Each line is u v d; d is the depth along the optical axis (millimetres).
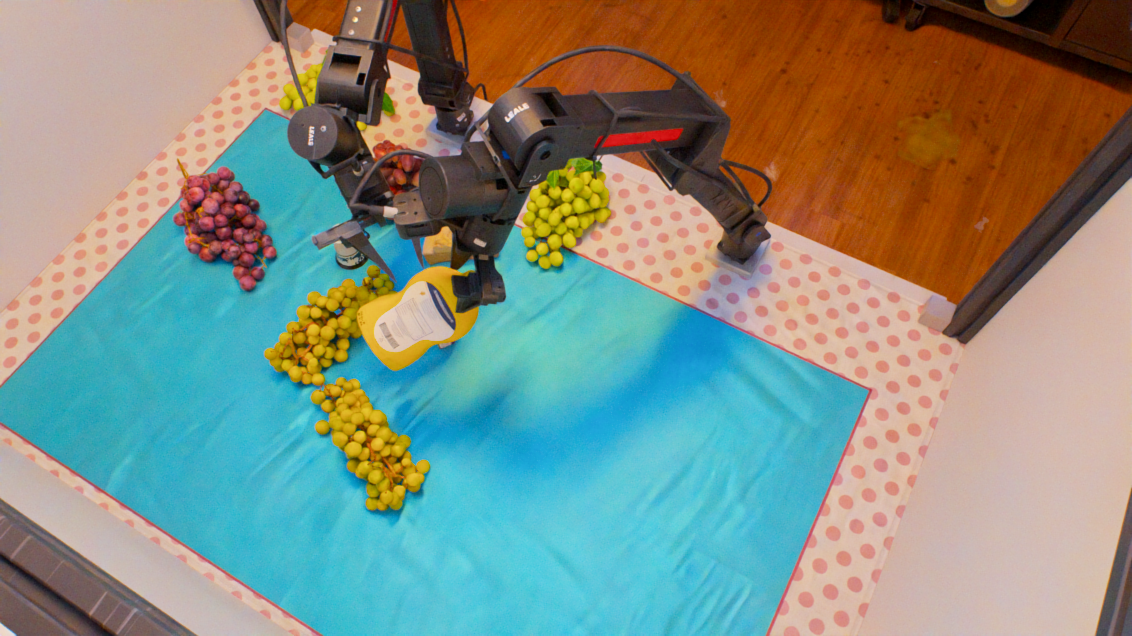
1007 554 683
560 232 1259
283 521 1106
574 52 804
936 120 2406
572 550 1081
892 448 1139
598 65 2537
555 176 1252
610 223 1328
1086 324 760
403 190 1302
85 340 1244
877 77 2491
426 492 1122
